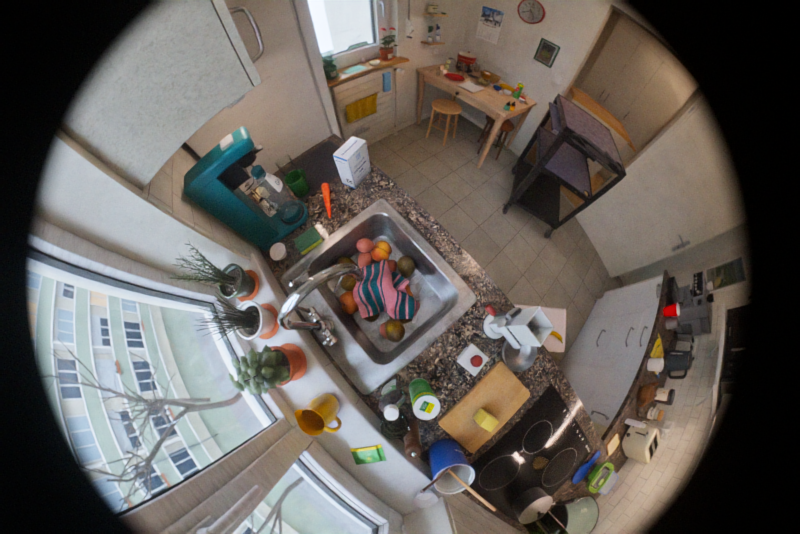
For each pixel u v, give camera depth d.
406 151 1.966
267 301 0.561
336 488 0.335
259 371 0.346
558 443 0.488
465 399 0.562
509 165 1.911
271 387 0.341
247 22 0.224
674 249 0.654
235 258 0.532
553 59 0.767
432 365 0.616
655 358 0.471
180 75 0.113
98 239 0.132
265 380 0.342
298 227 0.753
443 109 1.565
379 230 0.870
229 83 0.193
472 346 0.571
